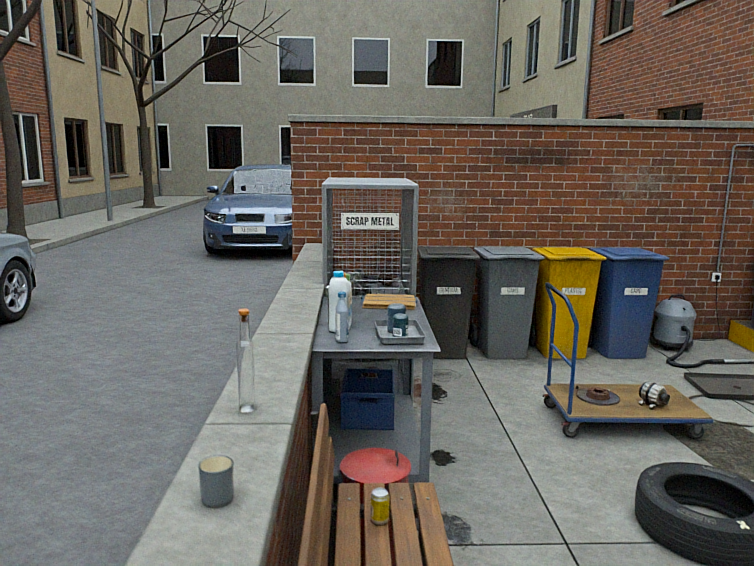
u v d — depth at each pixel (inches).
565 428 149.28
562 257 197.44
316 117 208.99
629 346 207.17
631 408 151.08
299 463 94.51
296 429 89.38
